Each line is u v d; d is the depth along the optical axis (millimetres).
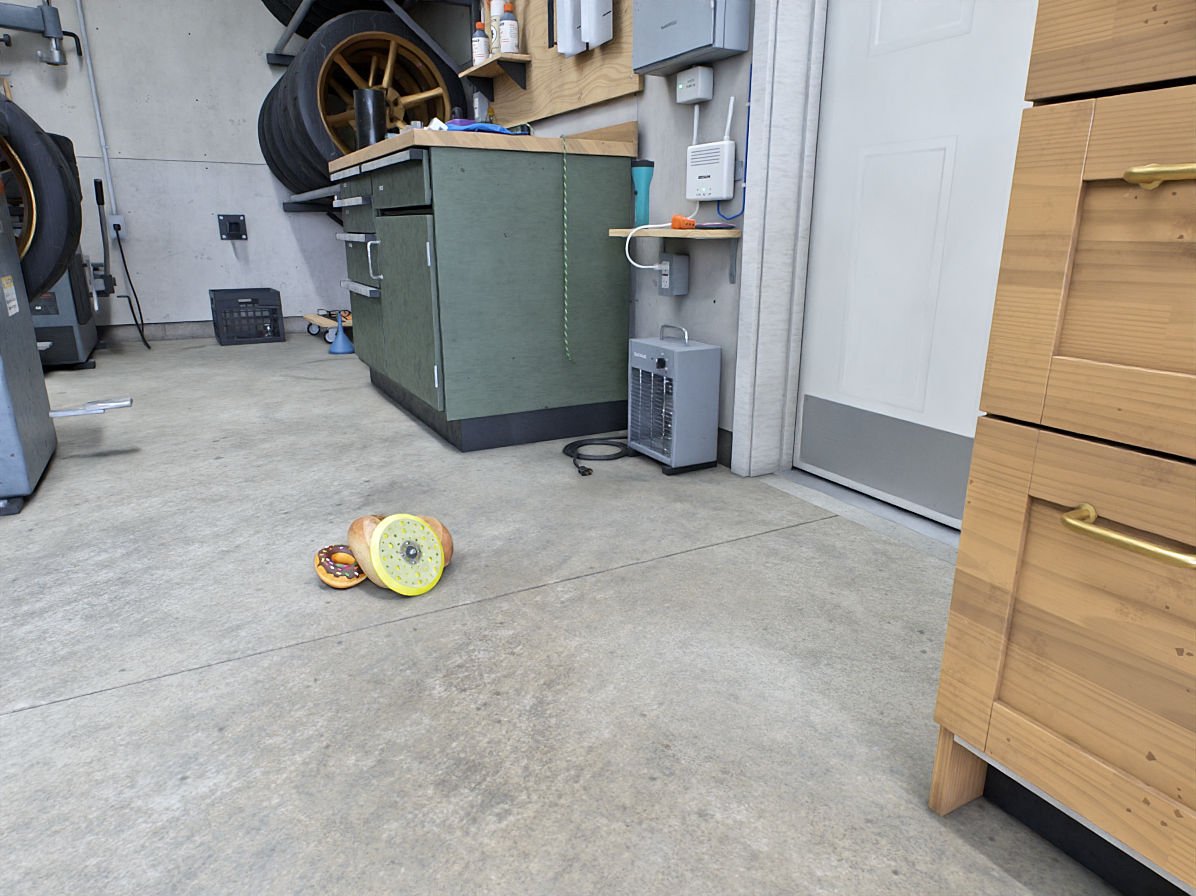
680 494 1846
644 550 1524
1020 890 743
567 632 1213
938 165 1527
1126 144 570
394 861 774
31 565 1446
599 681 1082
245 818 829
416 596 1330
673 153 2083
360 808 844
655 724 989
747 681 1084
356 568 1354
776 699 1043
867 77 1650
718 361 1957
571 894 736
